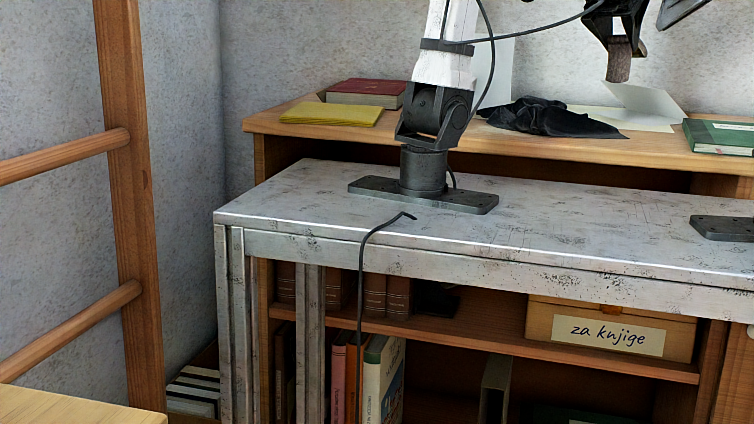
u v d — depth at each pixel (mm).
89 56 1194
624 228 864
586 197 988
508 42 1326
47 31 1095
